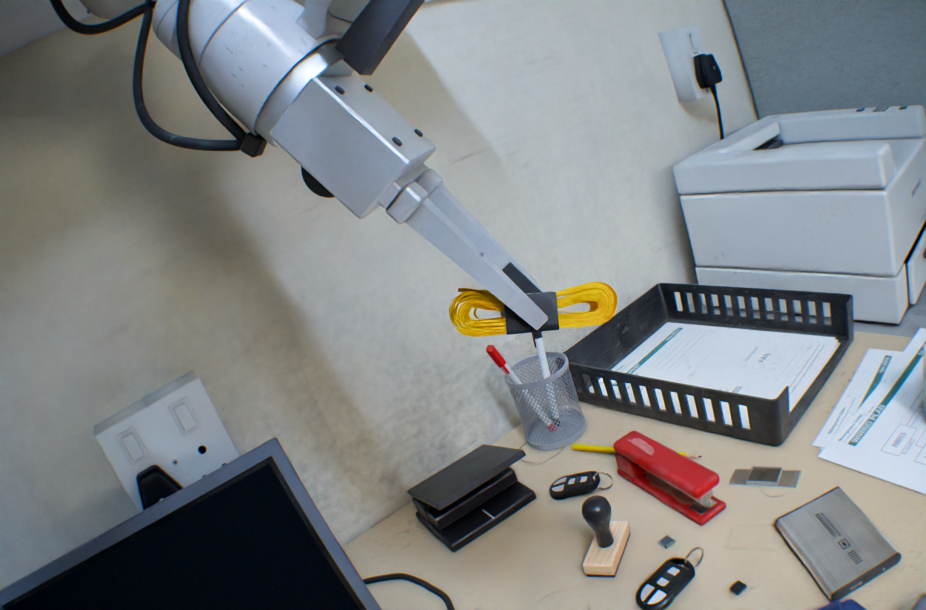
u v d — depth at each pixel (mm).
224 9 299
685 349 881
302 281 692
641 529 585
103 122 548
